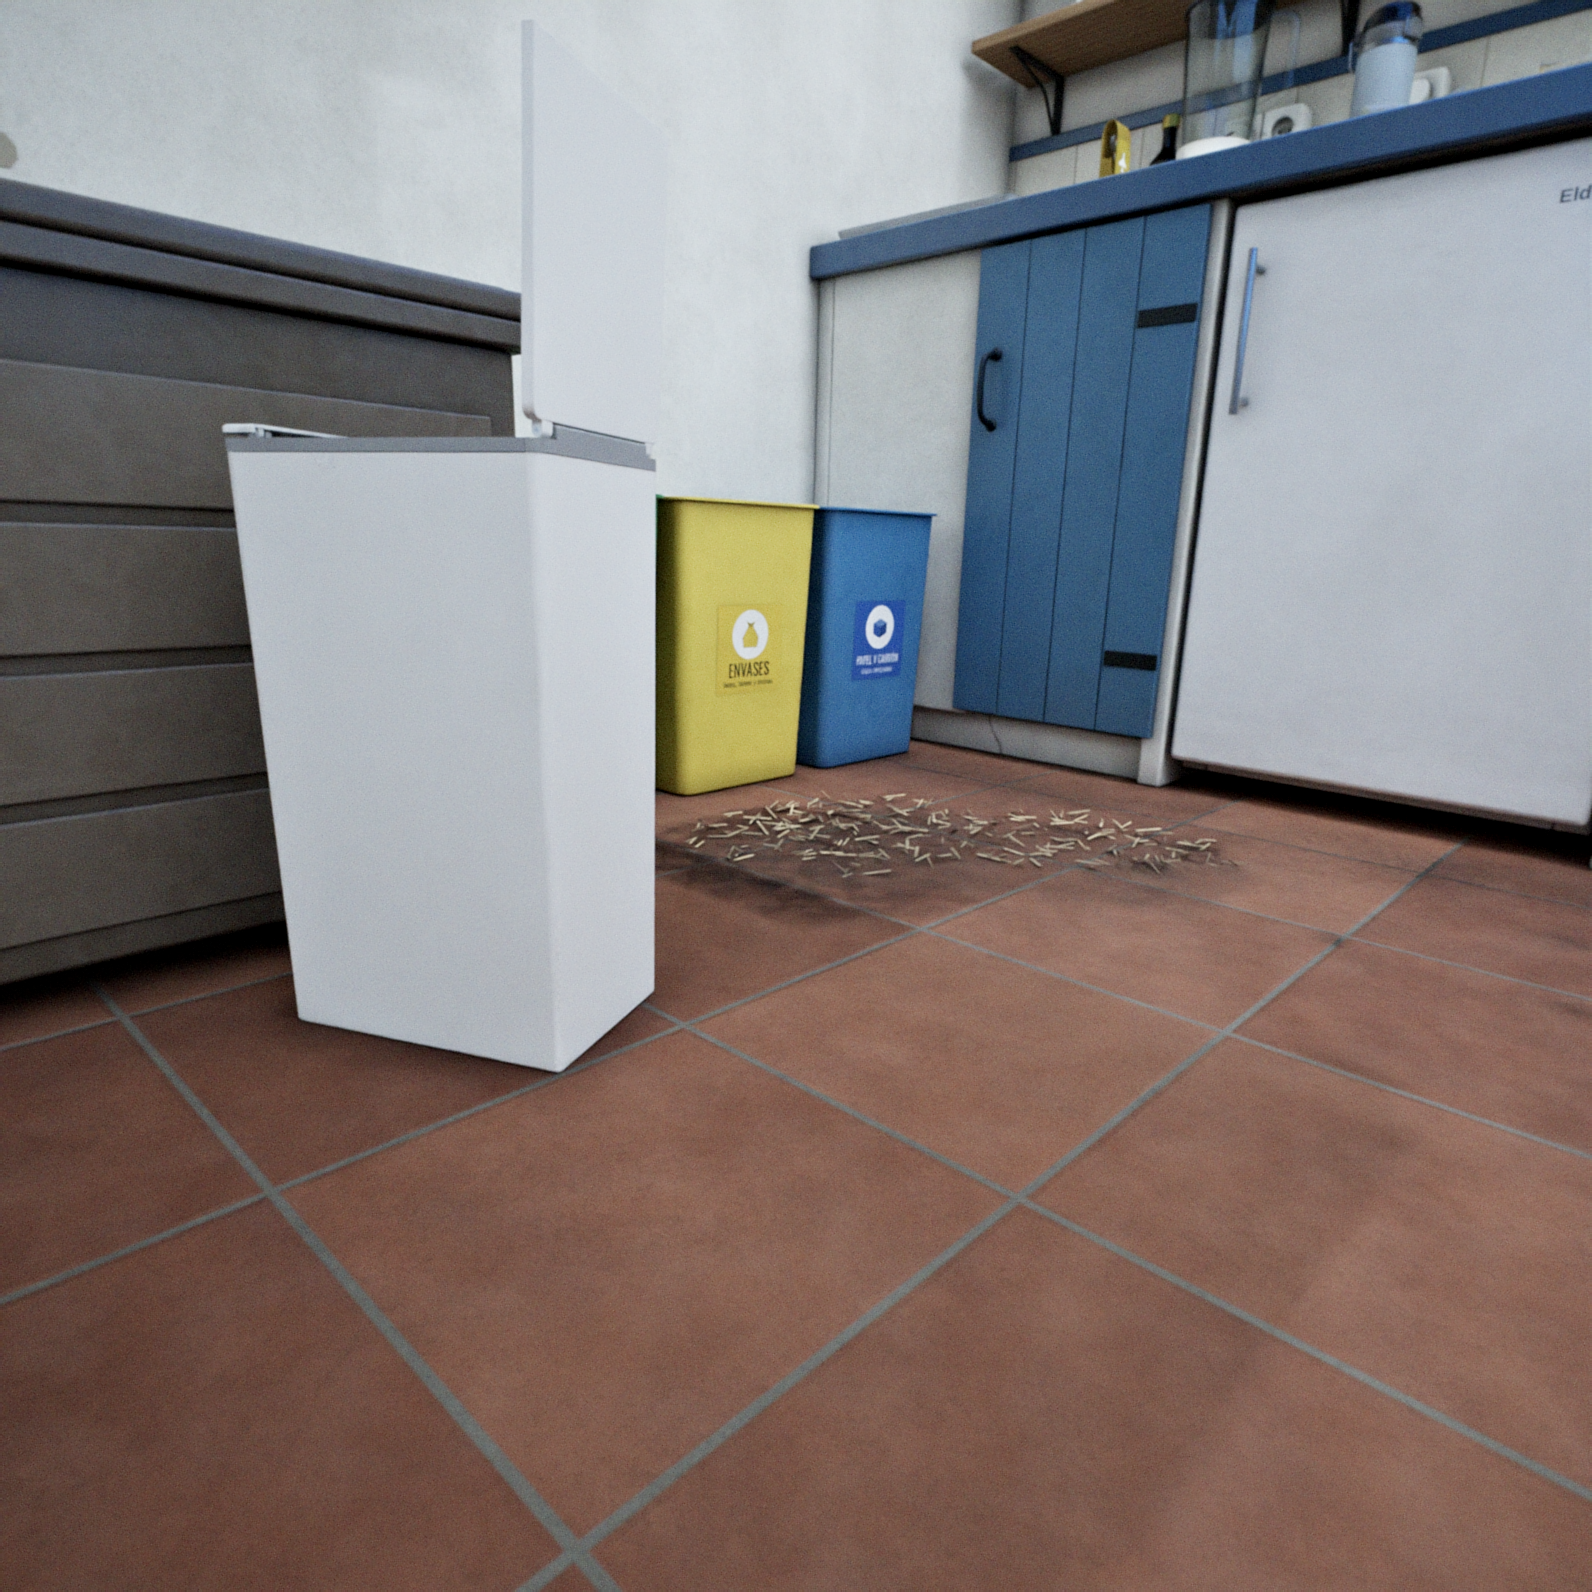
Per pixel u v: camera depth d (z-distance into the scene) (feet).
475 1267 1.704
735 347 5.954
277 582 2.226
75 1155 1.977
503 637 2.082
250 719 2.723
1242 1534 1.275
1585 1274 1.759
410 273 2.766
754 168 5.803
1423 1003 2.824
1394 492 4.363
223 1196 1.868
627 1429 1.402
